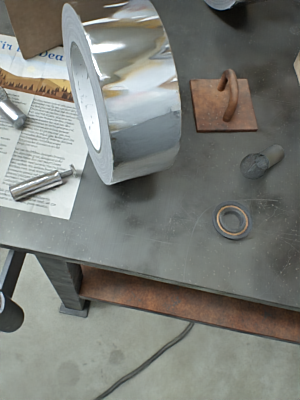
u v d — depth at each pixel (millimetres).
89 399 1033
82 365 1065
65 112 367
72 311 1107
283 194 354
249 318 913
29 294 1127
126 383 1057
